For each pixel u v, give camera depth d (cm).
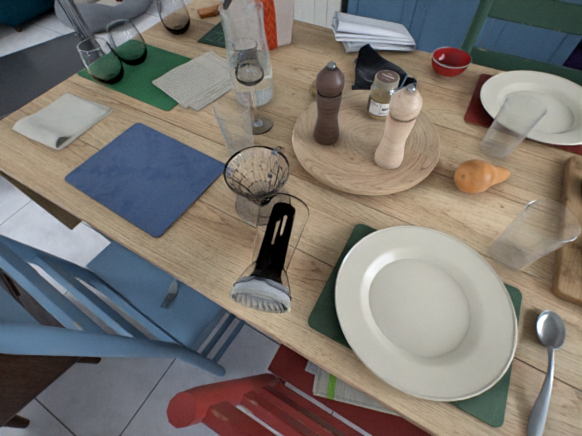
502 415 40.4
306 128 67.3
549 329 46.4
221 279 52.5
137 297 82.7
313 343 46.4
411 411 41.3
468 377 41.1
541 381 42.8
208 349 89.7
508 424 40.2
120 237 57.6
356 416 66.7
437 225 57.1
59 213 101.3
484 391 41.9
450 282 49.9
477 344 43.7
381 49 89.4
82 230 149.1
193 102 78.1
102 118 76.7
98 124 75.6
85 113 77.2
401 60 87.0
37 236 148.0
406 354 43.8
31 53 184.7
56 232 148.9
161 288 83.9
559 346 44.3
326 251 54.8
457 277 50.0
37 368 86.7
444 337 45.3
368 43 86.8
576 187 58.7
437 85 80.2
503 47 160.7
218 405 32.5
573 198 57.3
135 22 264.1
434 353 44.2
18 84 167.4
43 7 263.9
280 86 81.9
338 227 57.4
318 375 70.8
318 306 48.9
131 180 64.6
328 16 197.9
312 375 71.2
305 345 46.3
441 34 170.5
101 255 90.0
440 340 45.1
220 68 85.6
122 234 58.0
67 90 83.7
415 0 164.1
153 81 82.4
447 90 79.0
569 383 42.6
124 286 84.5
